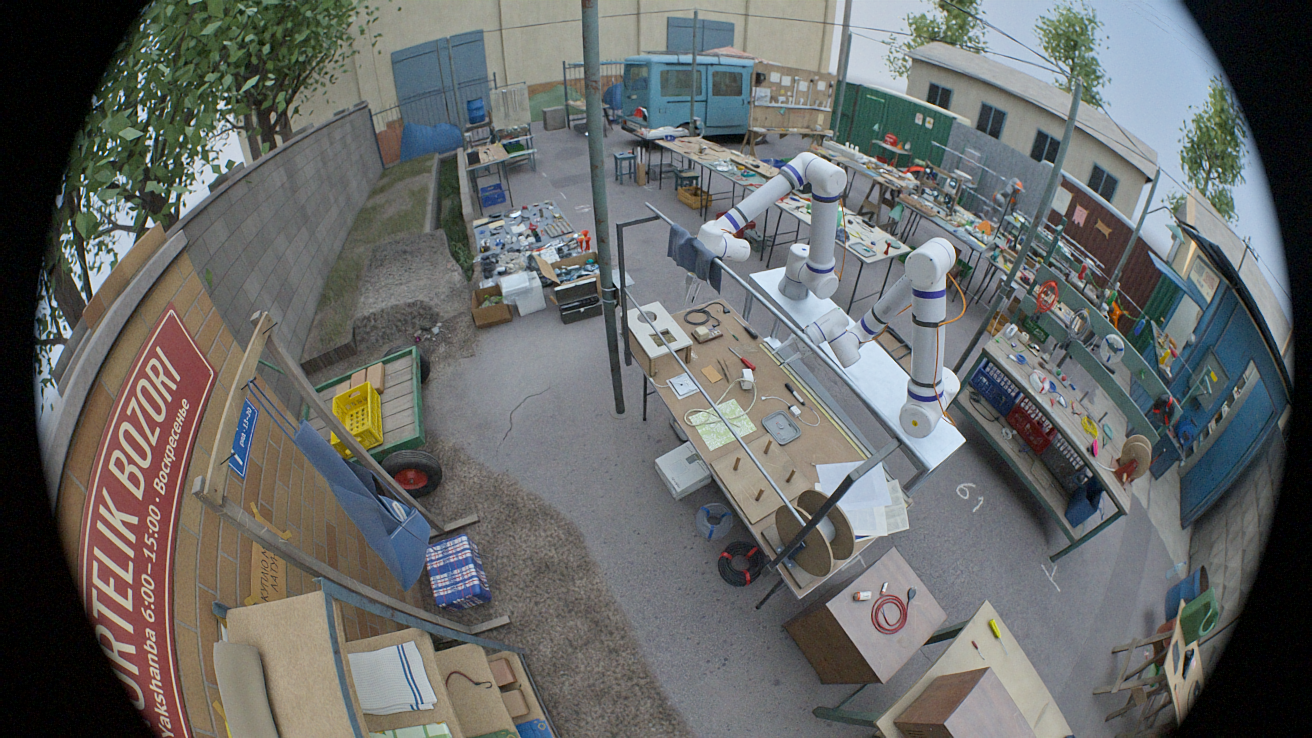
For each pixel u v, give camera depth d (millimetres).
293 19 1601
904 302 1350
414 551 1196
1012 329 2004
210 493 362
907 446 706
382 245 3682
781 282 2202
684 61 5631
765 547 1207
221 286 1471
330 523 1087
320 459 849
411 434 1914
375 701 569
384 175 6729
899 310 1397
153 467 279
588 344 2989
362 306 2871
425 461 1865
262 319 729
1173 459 1346
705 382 1735
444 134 7741
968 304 3378
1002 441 1953
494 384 2683
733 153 4370
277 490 824
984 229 3353
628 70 6380
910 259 1088
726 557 1797
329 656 389
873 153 6935
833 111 7367
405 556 1127
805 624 1340
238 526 437
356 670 618
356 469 1052
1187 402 717
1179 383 1322
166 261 387
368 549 1295
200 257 1203
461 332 3091
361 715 332
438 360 2848
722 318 2053
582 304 3170
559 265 3417
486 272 3671
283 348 848
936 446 1451
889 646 999
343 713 315
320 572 668
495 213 4731
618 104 10527
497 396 2605
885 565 1232
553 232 4273
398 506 1267
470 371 2770
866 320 1539
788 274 2120
